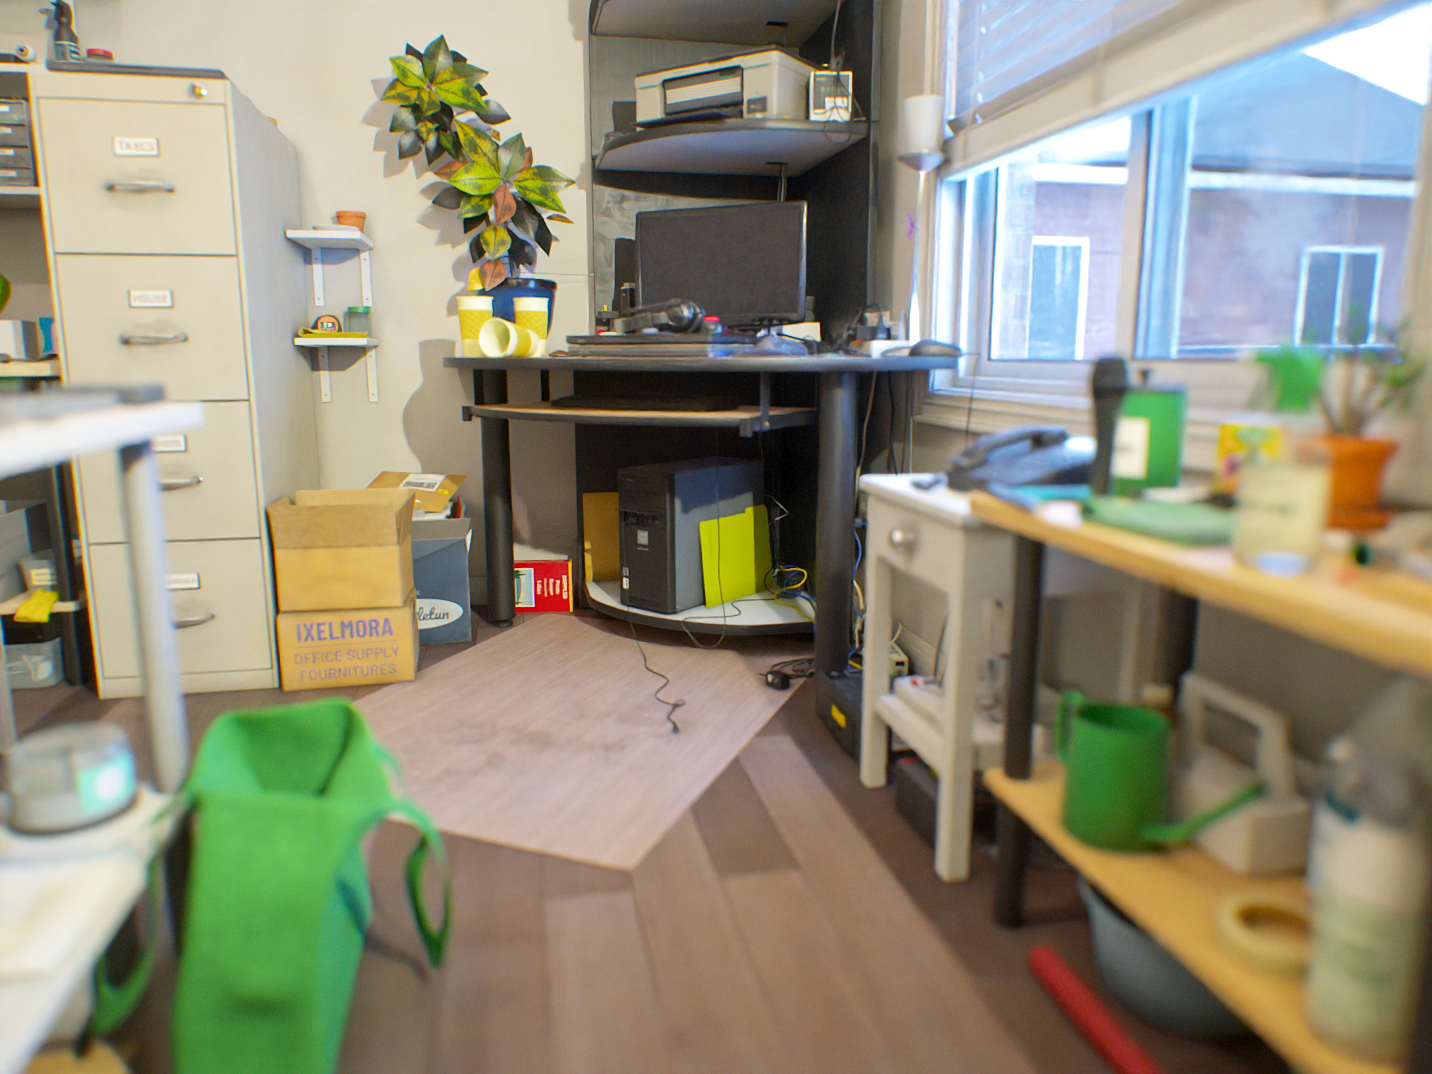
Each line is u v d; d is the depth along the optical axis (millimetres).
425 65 2509
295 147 2646
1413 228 1081
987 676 1659
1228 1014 1074
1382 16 1073
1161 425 1177
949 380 2216
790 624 2419
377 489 2410
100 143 1984
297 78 2647
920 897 1380
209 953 951
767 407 2038
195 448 2122
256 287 2175
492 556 2698
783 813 1634
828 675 2030
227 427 2128
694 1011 1141
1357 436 992
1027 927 1307
